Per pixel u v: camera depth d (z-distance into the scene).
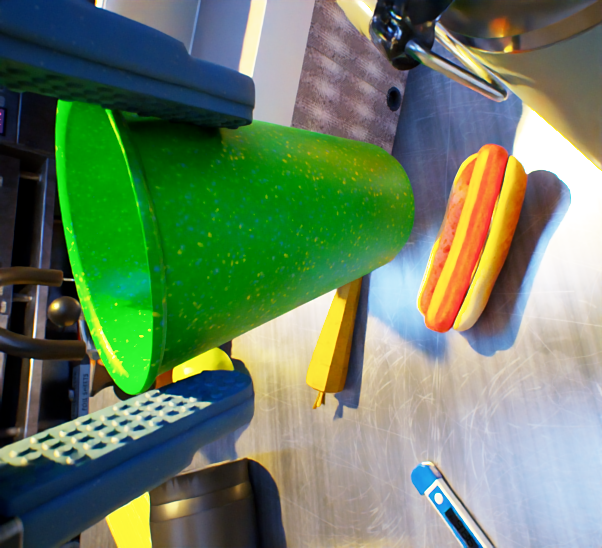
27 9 0.068
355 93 0.354
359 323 0.408
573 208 0.296
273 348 0.487
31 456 0.083
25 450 0.085
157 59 0.086
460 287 0.310
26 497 0.075
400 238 0.167
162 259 0.097
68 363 2.783
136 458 0.090
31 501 0.075
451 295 0.310
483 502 0.312
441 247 0.328
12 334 0.443
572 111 0.152
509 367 0.311
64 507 0.079
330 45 0.331
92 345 0.525
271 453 0.468
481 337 0.328
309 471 0.428
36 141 2.204
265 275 0.121
